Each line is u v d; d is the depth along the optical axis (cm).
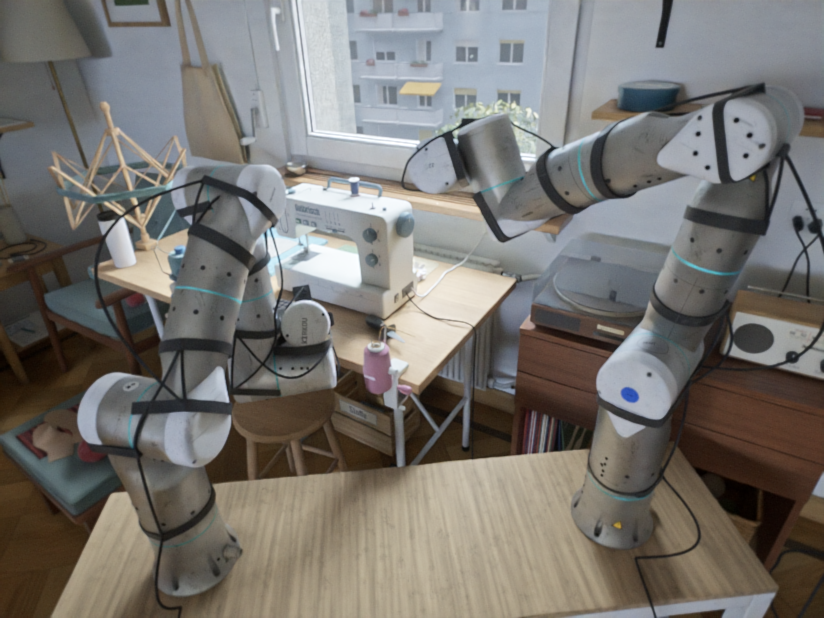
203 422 79.3
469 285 162.2
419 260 177.9
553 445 167.8
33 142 259.8
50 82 259.7
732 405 123.7
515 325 201.6
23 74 249.4
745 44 128.4
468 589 96.5
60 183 170.4
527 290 191.8
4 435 167.1
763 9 123.8
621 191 79.0
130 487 85.1
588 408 145.4
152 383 82.3
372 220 135.6
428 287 161.8
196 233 83.8
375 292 142.5
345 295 148.5
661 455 93.6
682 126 68.9
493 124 91.3
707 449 132.3
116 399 79.9
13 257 235.3
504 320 203.2
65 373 254.4
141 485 84.6
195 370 80.2
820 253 140.0
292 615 93.3
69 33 231.1
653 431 88.6
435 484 117.3
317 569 100.7
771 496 154.5
